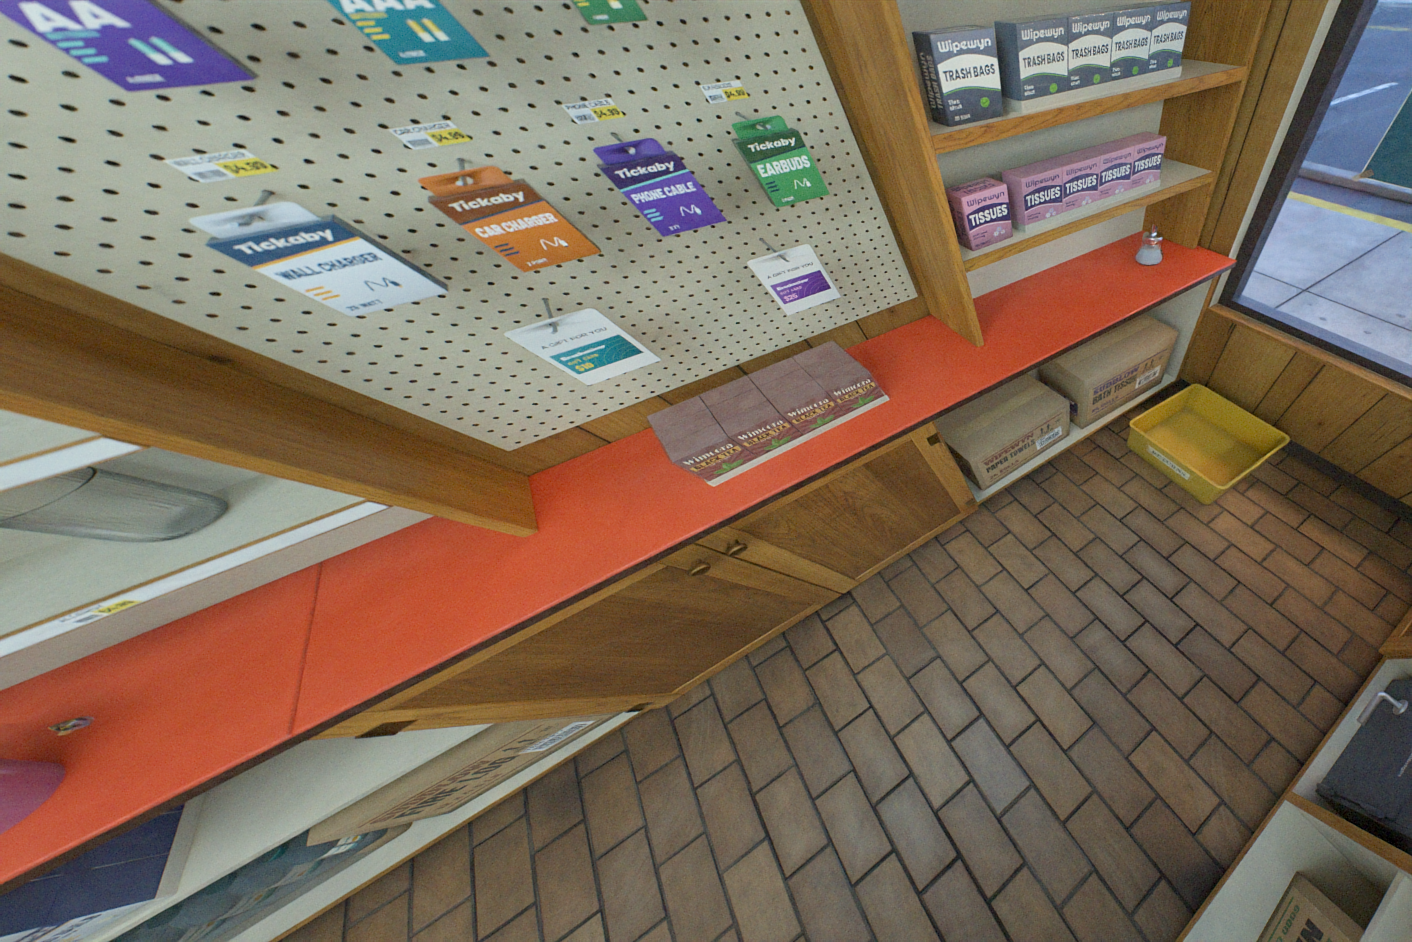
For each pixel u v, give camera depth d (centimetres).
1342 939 73.9
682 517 79.8
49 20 32.6
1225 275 151.7
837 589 132.2
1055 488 172.6
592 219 65.6
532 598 70.3
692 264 77.4
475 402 72.2
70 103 39.4
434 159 53.3
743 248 80.6
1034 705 123.8
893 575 150.1
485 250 61.1
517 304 67.0
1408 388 131.9
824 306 98.6
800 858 103.9
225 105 43.6
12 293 44.1
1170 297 128.0
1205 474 175.2
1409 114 95.6
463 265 60.8
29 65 37.5
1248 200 126.1
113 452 44.6
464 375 69.0
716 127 66.9
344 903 100.4
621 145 55.8
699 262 77.9
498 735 94.7
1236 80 101.2
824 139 76.5
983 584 147.4
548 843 106.5
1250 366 166.7
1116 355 158.3
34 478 42.9
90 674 64.0
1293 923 83.9
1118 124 115.0
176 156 43.9
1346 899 91.0
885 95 66.5
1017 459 160.1
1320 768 105.3
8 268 43.7
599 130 59.9
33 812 53.7
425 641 66.2
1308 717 120.6
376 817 88.9
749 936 95.9
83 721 59.2
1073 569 150.2
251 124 45.1
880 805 110.0
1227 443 185.7
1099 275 134.1
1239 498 167.9
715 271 80.4
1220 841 104.5
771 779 113.9
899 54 58.4
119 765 56.6
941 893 99.6
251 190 47.5
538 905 99.6
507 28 50.2
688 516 79.9
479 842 106.9
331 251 47.3
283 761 84.1
